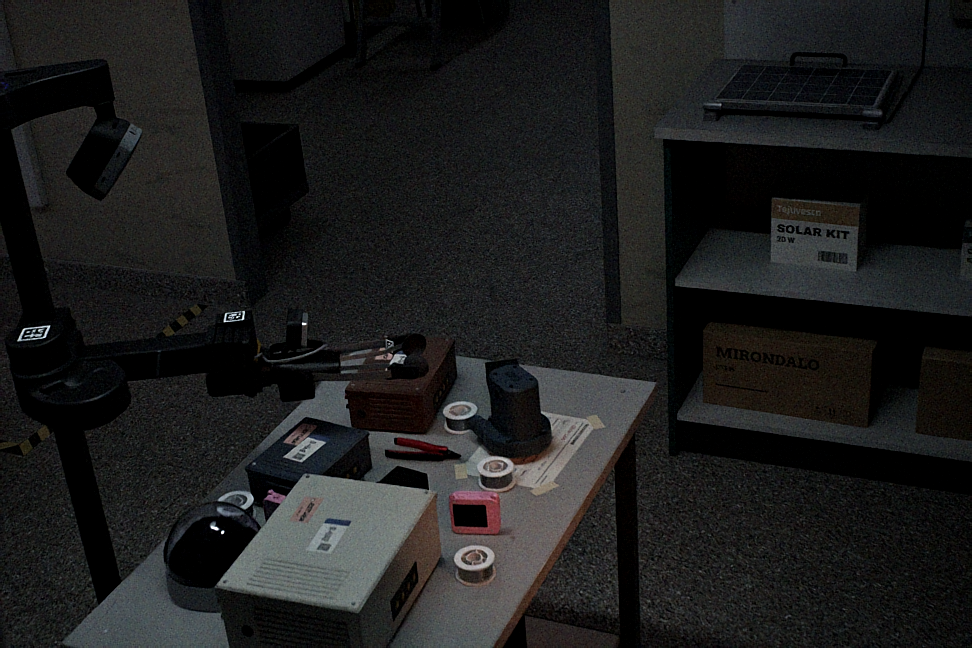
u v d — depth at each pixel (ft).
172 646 6.186
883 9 10.553
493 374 7.114
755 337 10.903
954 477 10.527
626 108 11.956
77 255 15.770
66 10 14.195
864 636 9.311
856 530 10.329
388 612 5.962
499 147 18.323
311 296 14.991
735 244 11.173
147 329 14.756
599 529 10.728
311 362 7.005
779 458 11.149
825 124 9.745
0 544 11.514
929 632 9.264
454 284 14.837
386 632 5.962
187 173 14.488
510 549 6.520
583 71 20.760
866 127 9.559
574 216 16.050
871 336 10.697
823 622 9.485
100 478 12.241
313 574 5.889
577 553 10.496
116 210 15.180
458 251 15.569
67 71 6.355
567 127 18.698
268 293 15.186
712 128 9.925
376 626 5.853
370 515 6.227
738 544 10.355
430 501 6.289
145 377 6.709
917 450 10.492
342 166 18.380
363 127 19.664
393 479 6.917
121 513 11.712
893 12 10.530
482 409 7.664
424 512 6.233
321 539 6.108
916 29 10.511
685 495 10.984
